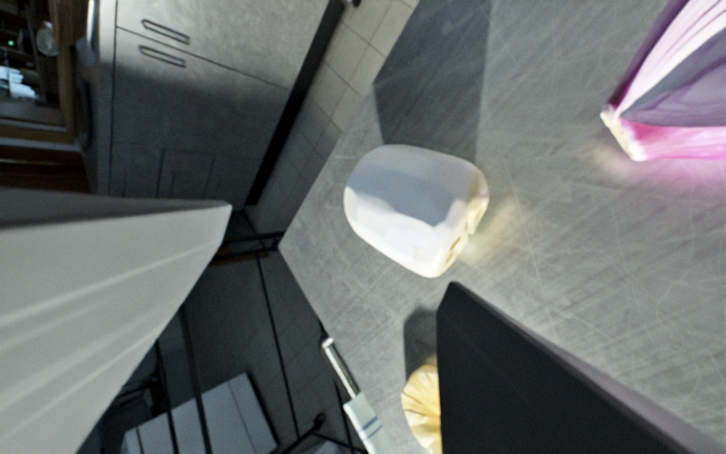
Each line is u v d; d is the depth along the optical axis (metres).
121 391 4.565
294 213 1.768
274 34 1.211
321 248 0.273
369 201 0.149
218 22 1.066
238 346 2.520
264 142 1.621
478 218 0.149
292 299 1.876
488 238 0.169
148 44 0.998
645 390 0.130
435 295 0.197
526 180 0.153
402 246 0.141
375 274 0.231
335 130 1.461
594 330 0.140
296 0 1.159
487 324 0.059
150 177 1.386
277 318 2.027
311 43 1.382
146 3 0.917
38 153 1.535
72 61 1.296
